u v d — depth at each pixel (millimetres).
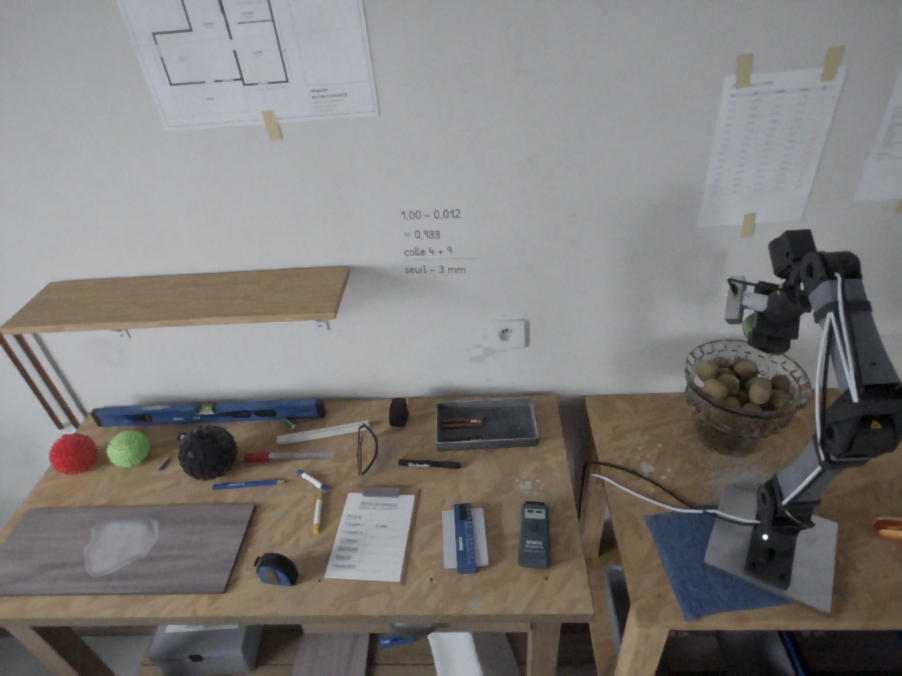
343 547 1166
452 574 1108
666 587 1081
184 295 1234
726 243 1233
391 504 1242
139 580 1133
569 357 1434
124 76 1061
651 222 1208
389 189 1180
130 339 1437
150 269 1312
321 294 1194
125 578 1138
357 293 1336
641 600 1064
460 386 1503
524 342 1399
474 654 1524
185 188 1191
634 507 1224
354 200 1196
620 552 1148
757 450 1324
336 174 1163
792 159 1119
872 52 1004
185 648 1543
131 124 1114
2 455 1720
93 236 1264
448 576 1105
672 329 1374
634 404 1467
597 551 1814
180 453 1279
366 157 1140
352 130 1109
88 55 1041
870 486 1227
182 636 1570
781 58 1013
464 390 1511
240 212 1220
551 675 1271
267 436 1435
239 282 1260
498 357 1440
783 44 1000
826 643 1566
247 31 1009
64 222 1246
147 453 1379
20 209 1230
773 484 1046
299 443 1409
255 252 1277
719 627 1034
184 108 1091
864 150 1106
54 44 1032
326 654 1615
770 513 1050
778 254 999
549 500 1228
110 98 1086
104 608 1101
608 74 1036
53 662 1297
